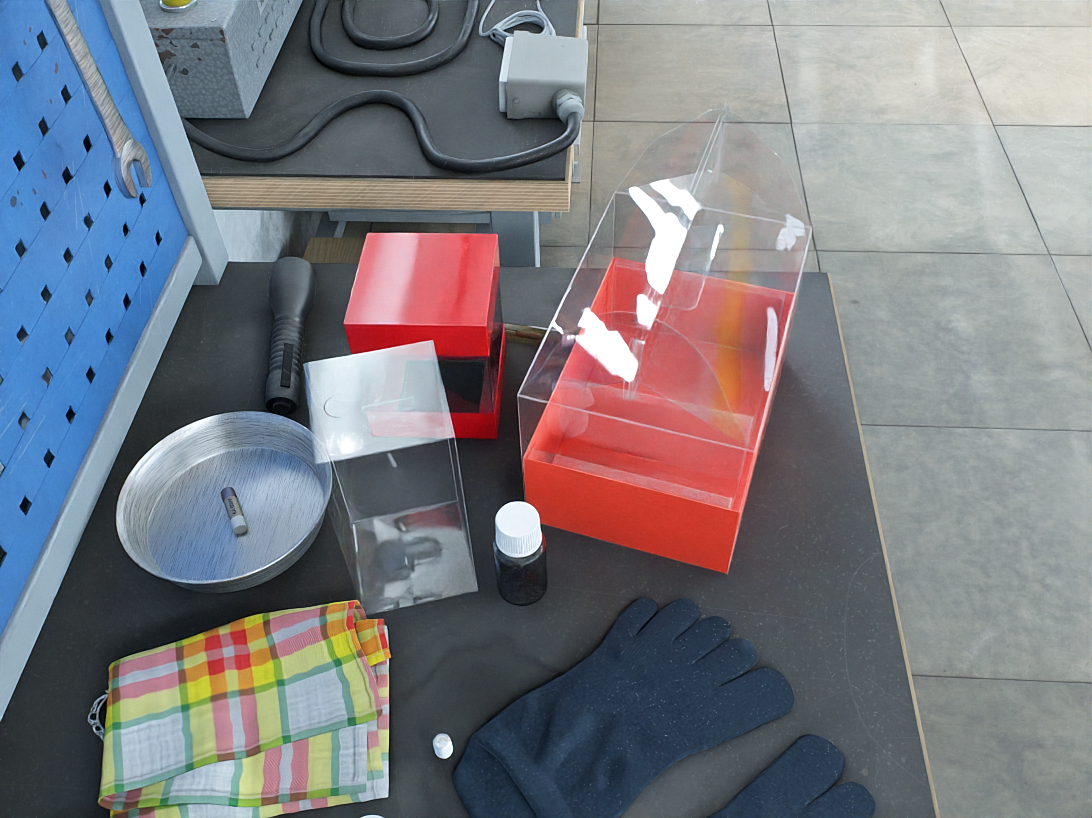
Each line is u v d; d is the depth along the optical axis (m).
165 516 0.707
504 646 0.646
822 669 0.629
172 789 0.572
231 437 0.740
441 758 0.597
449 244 0.727
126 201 0.734
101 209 0.698
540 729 0.604
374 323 0.673
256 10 1.066
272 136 1.047
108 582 0.686
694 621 0.650
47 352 0.634
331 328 0.849
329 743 0.593
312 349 0.833
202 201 0.848
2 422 0.589
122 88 0.723
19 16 0.594
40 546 0.633
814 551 0.688
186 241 0.838
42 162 0.623
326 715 0.603
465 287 0.695
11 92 0.589
